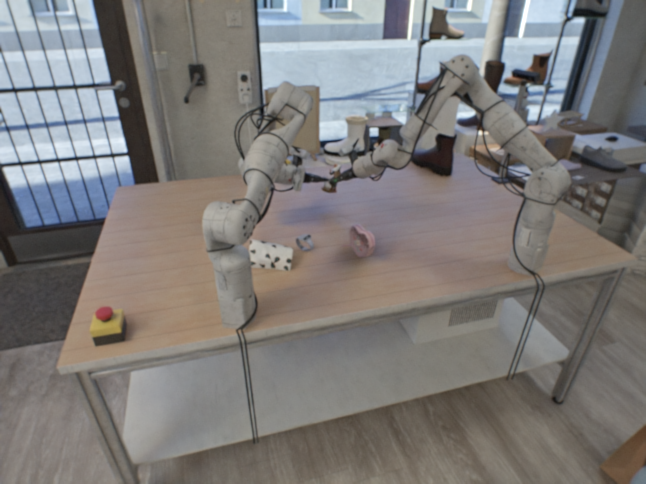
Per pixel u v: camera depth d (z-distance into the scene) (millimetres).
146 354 1014
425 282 1253
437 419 1689
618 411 1718
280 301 1173
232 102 2490
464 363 1638
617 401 1761
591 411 1719
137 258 1357
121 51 2203
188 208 1670
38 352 1988
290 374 1589
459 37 2463
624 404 1748
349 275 1282
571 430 1644
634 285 2467
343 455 1556
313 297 1189
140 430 1380
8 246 2540
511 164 2515
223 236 933
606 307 1481
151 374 1584
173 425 1397
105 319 1004
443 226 1552
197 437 1360
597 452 1563
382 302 1172
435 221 1585
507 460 1539
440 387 1538
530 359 1656
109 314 1007
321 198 1755
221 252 985
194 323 1094
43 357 1961
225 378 1570
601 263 1344
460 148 2781
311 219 1594
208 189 1830
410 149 1357
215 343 1056
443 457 1550
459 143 2786
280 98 1121
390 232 1511
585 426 1659
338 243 1444
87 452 1556
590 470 1504
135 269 1304
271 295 1196
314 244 1438
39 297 2337
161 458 1300
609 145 2786
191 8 2193
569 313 2250
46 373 1879
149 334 1058
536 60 2621
